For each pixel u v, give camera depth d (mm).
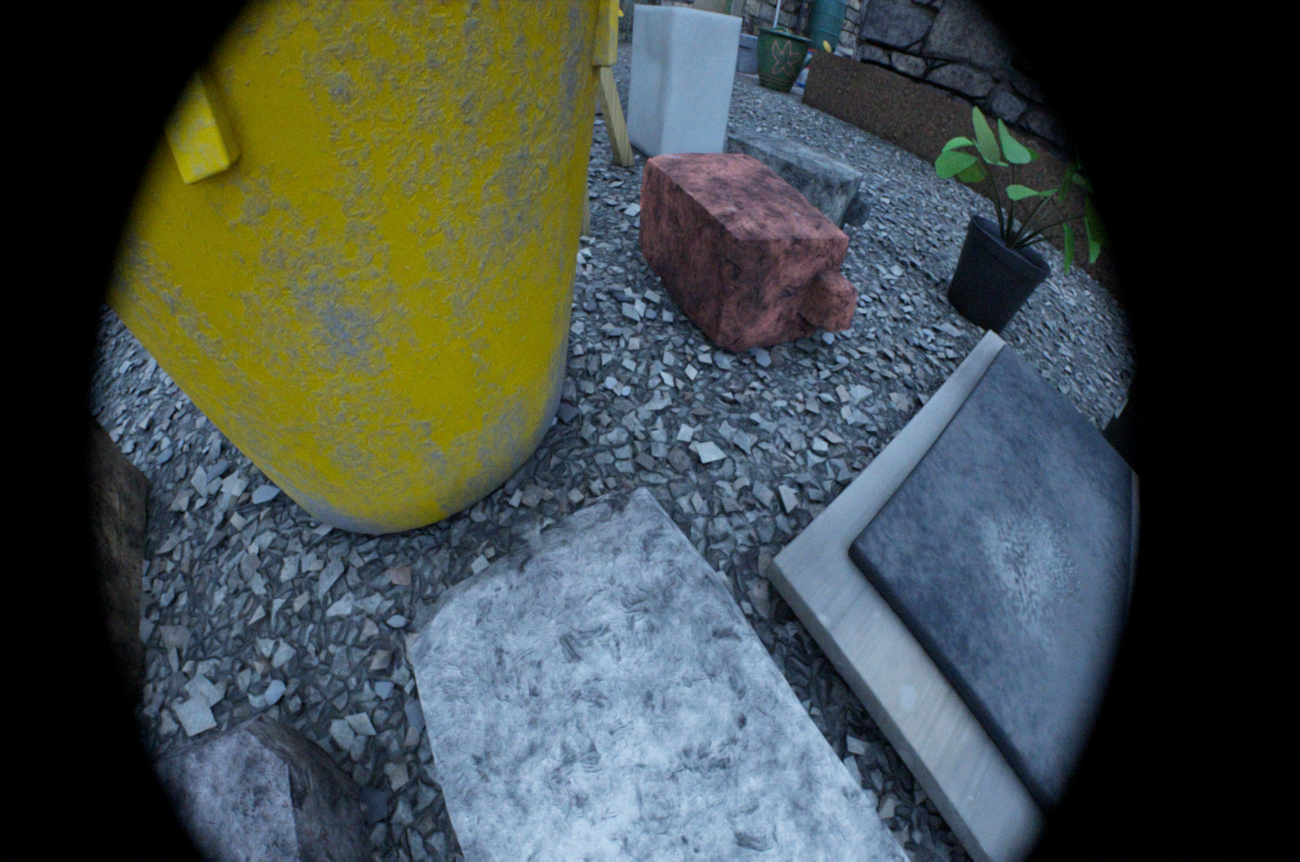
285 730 165
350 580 269
